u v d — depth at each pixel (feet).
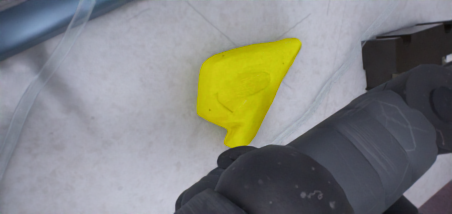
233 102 0.549
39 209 0.552
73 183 0.566
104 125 0.566
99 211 0.597
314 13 0.698
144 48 0.565
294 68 0.709
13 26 0.406
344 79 0.777
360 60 0.785
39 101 0.515
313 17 0.699
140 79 0.574
